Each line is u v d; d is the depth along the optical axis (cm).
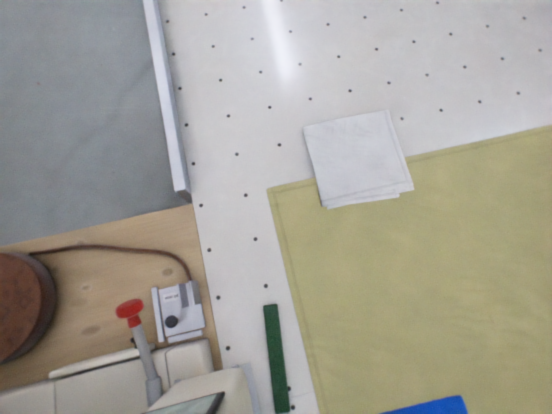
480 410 42.5
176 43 55.8
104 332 44.2
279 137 51.7
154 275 46.2
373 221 48.5
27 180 132.4
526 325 45.2
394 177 49.8
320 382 43.0
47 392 37.9
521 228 48.6
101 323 44.5
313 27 57.1
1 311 41.2
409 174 50.2
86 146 136.5
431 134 52.3
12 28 150.0
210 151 51.0
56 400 37.7
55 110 140.4
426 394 42.8
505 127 52.8
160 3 57.8
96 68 145.8
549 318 45.5
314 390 42.8
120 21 152.2
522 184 50.3
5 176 132.7
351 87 54.2
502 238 48.2
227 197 49.2
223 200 49.1
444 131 52.5
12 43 148.1
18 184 132.0
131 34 150.5
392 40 56.6
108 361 39.0
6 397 37.8
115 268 46.3
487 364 43.9
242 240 47.6
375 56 55.8
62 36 149.6
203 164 50.4
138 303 29.9
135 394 38.0
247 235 47.8
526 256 47.6
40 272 43.3
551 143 52.1
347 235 47.9
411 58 55.8
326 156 50.6
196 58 55.1
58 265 46.3
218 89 53.7
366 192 49.1
